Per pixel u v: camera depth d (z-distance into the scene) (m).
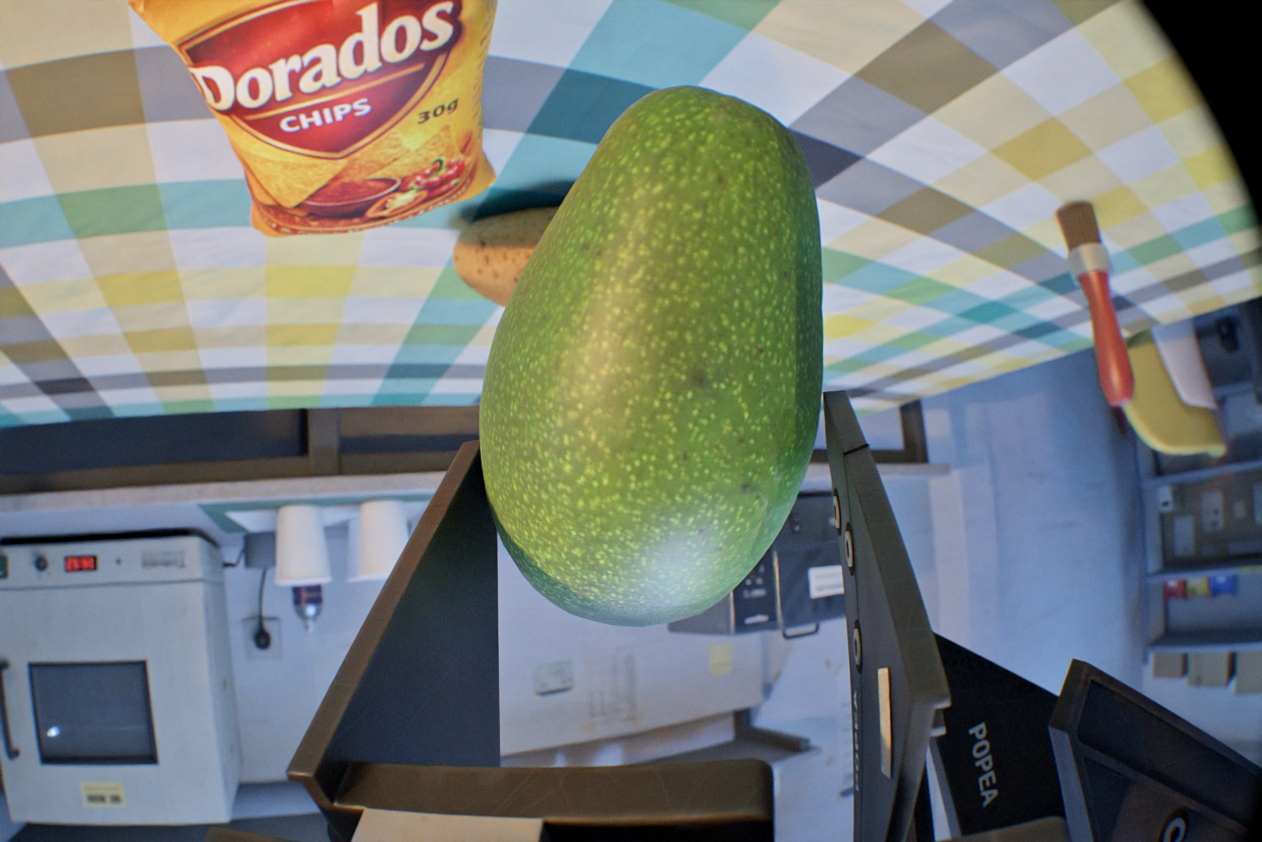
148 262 0.355
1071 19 0.164
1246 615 2.280
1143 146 0.231
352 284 0.441
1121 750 0.073
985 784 0.142
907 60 0.223
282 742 1.447
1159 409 0.883
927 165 0.306
